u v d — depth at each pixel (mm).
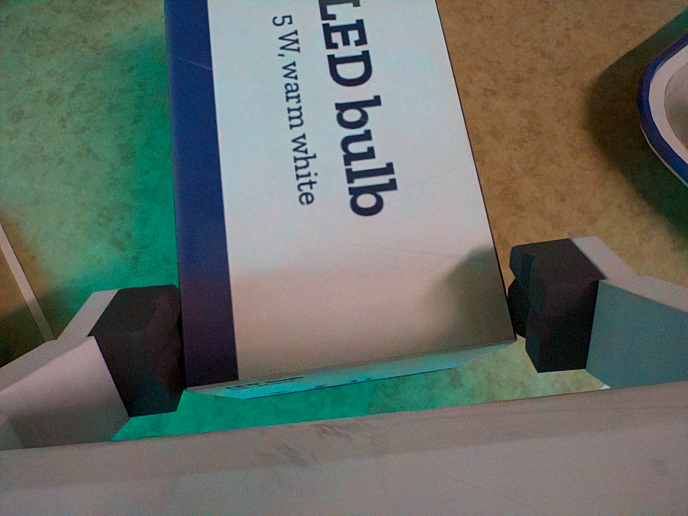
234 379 93
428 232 101
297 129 107
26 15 189
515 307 96
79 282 161
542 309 81
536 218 168
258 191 103
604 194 171
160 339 85
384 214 102
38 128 176
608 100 181
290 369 93
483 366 155
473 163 105
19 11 190
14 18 189
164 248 164
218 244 100
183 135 106
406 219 101
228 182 103
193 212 101
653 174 173
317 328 95
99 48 185
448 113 108
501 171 173
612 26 190
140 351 82
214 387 93
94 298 90
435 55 112
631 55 186
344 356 94
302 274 98
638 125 178
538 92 182
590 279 79
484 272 99
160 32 187
